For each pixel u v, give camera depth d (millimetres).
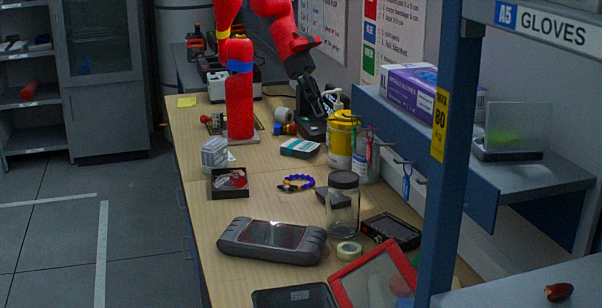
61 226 3008
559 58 894
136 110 3695
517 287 626
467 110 539
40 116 4079
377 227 1292
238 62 1744
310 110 2078
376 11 1590
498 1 436
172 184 3524
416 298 651
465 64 519
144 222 3071
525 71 989
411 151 1039
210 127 1994
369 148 1187
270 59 2986
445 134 547
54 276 2561
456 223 591
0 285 2467
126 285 2520
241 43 1738
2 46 3537
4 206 3210
